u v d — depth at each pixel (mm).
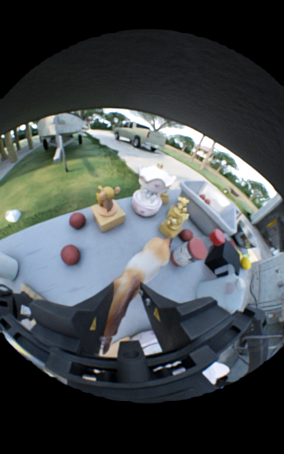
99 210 232
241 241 352
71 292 124
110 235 252
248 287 880
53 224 202
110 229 264
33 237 149
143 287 77
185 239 295
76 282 143
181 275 229
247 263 270
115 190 204
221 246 256
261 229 3246
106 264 196
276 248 2396
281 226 73
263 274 1020
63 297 108
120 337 91
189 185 444
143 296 72
